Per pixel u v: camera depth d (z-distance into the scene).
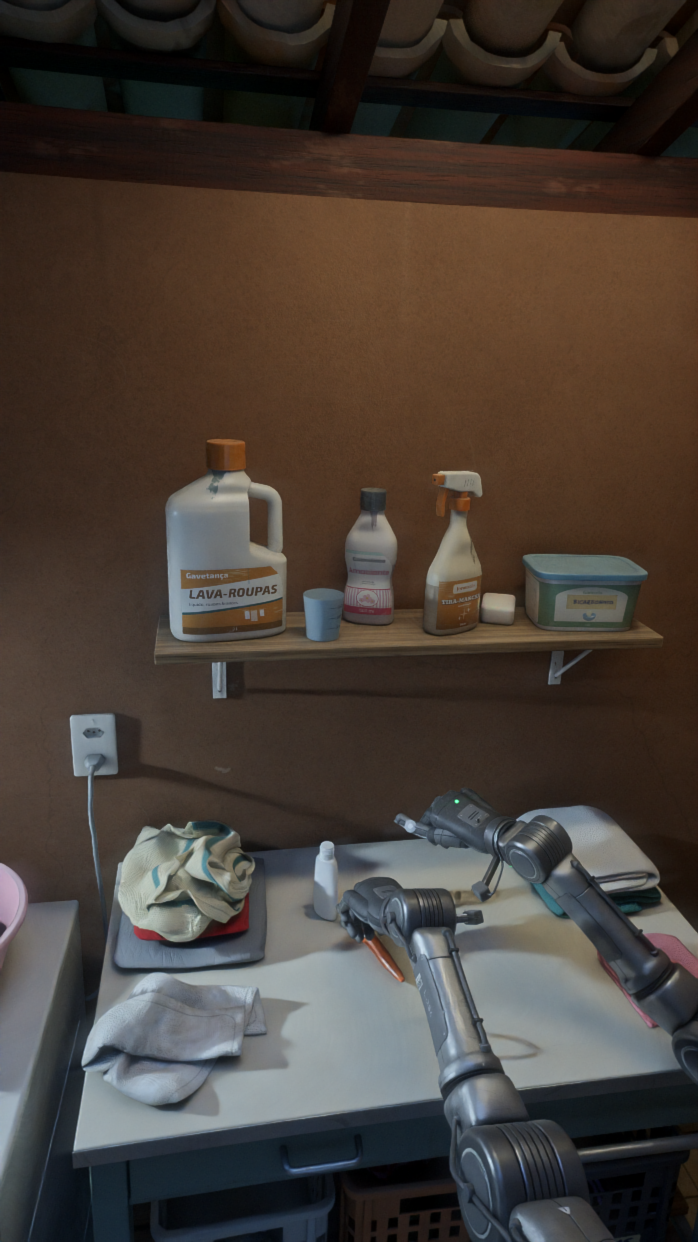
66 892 1.560
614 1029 1.212
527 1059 1.156
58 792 1.493
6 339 1.248
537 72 1.445
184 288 1.268
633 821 1.743
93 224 1.220
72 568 1.371
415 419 1.393
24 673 1.413
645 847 1.770
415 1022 1.209
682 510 1.535
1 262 1.215
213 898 1.298
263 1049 1.155
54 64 1.264
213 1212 1.408
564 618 1.398
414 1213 1.281
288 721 1.529
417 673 1.545
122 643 1.426
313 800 1.592
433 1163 1.500
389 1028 1.197
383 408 1.378
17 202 1.196
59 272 1.232
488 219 1.314
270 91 1.333
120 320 1.266
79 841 1.531
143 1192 1.084
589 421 1.449
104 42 1.360
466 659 1.554
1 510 1.323
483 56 1.290
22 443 1.297
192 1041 1.134
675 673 1.645
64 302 1.246
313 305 1.308
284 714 1.523
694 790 1.745
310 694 1.520
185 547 1.244
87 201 1.210
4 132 1.220
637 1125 1.218
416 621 1.431
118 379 1.292
